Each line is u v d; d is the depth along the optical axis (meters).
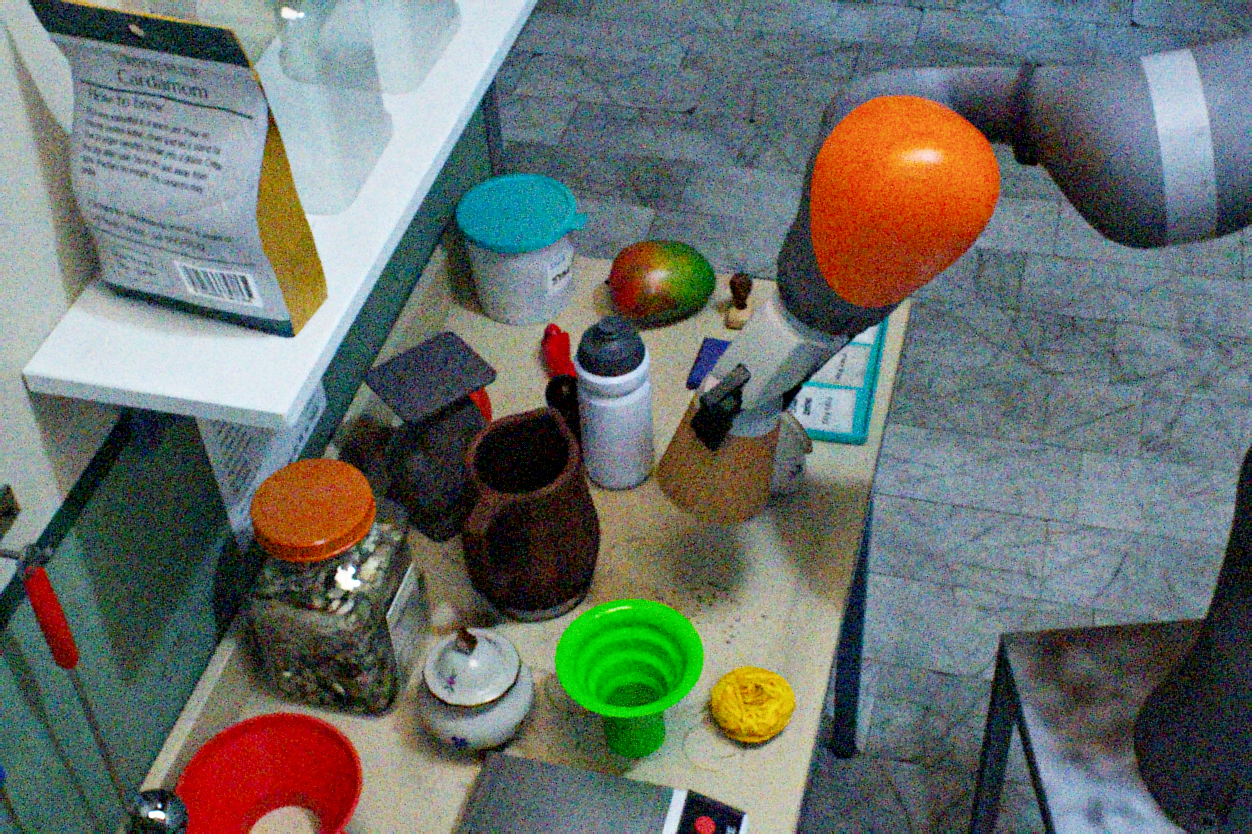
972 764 2.505
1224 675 1.558
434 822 1.481
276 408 1.139
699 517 1.499
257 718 1.476
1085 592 2.728
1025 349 3.153
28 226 1.168
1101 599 2.716
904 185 1.165
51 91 1.171
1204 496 2.864
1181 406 3.023
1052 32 3.934
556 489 1.526
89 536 1.306
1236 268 3.288
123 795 1.344
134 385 1.163
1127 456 2.942
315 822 1.487
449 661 1.480
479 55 1.446
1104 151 1.163
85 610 1.316
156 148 1.126
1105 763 1.705
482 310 1.980
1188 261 3.312
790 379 1.390
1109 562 2.771
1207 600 2.703
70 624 1.297
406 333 1.853
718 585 1.658
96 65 1.119
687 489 1.492
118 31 1.081
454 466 1.680
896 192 1.168
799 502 1.732
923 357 3.152
